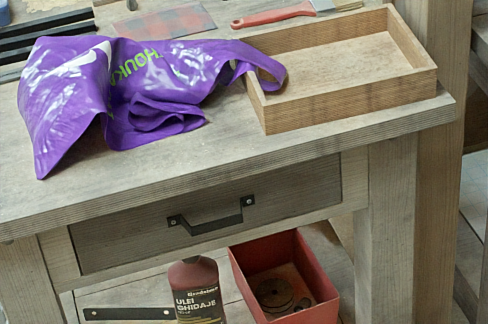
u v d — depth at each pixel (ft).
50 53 5.098
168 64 4.718
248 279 6.697
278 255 6.703
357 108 4.575
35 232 4.337
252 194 4.778
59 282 4.766
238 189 4.731
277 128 4.531
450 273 6.090
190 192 4.651
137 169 4.441
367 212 5.146
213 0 5.532
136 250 4.776
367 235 5.262
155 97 4.688
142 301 6.640
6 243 4.476
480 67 5.379
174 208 4.682
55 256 4.651
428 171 5.472
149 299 6.649
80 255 4.686
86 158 4.535
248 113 4.691
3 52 5.207
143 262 4.848
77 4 5.632
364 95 4.537
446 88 5.130
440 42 4.926
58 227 4.360
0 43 5.279
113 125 4.639
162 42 5.094
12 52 5.199
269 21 5.276
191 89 4.626
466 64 5.069
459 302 6.675
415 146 4.903
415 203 5.676
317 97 4.475
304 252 6.461
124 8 5.550
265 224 4.934
